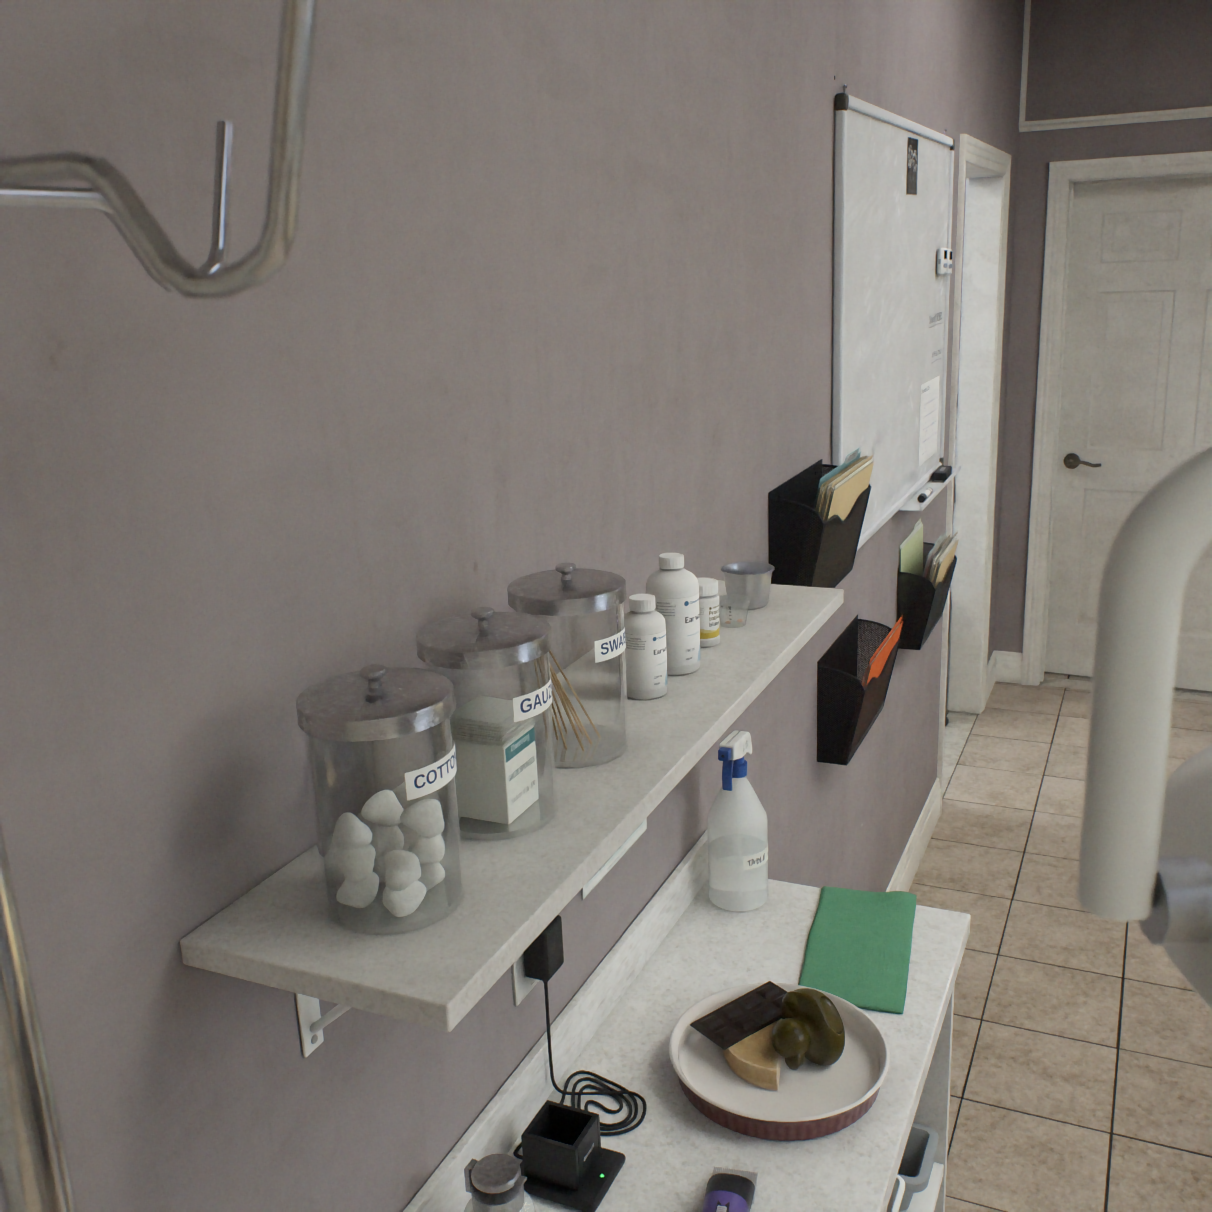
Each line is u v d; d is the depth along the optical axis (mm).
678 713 1219
